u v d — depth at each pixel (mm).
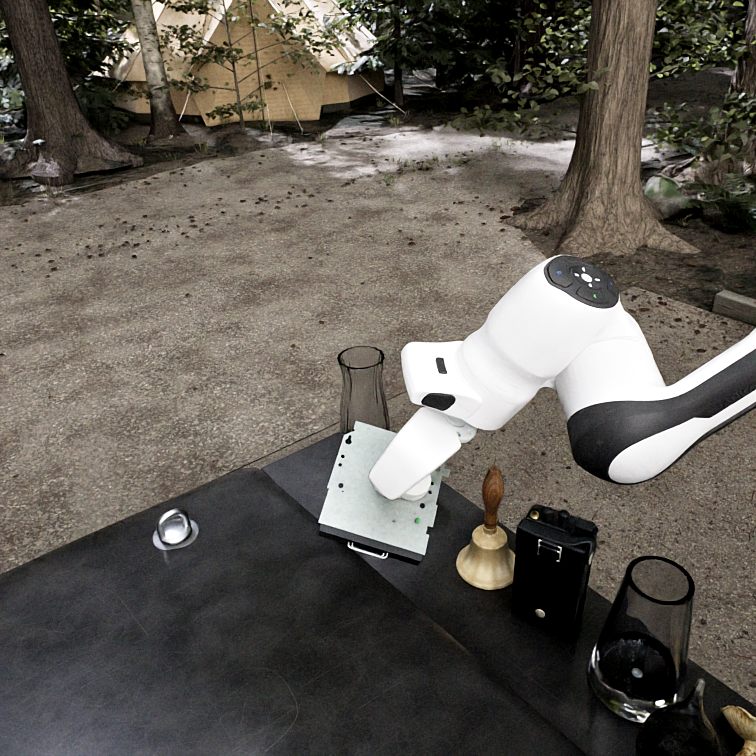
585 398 613
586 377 621
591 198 4860
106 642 731
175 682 683
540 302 585
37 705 665
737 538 2366
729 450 2790
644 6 4303
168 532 879
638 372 607
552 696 726
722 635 2028
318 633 730
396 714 639
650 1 4305
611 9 4340
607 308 581
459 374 656
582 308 573
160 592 796
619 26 4363
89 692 673
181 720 643
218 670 693
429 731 621
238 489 971
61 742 624
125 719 640
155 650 720
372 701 652
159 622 755
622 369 609
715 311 3870
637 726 694
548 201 5205
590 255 4706
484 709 639
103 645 728
